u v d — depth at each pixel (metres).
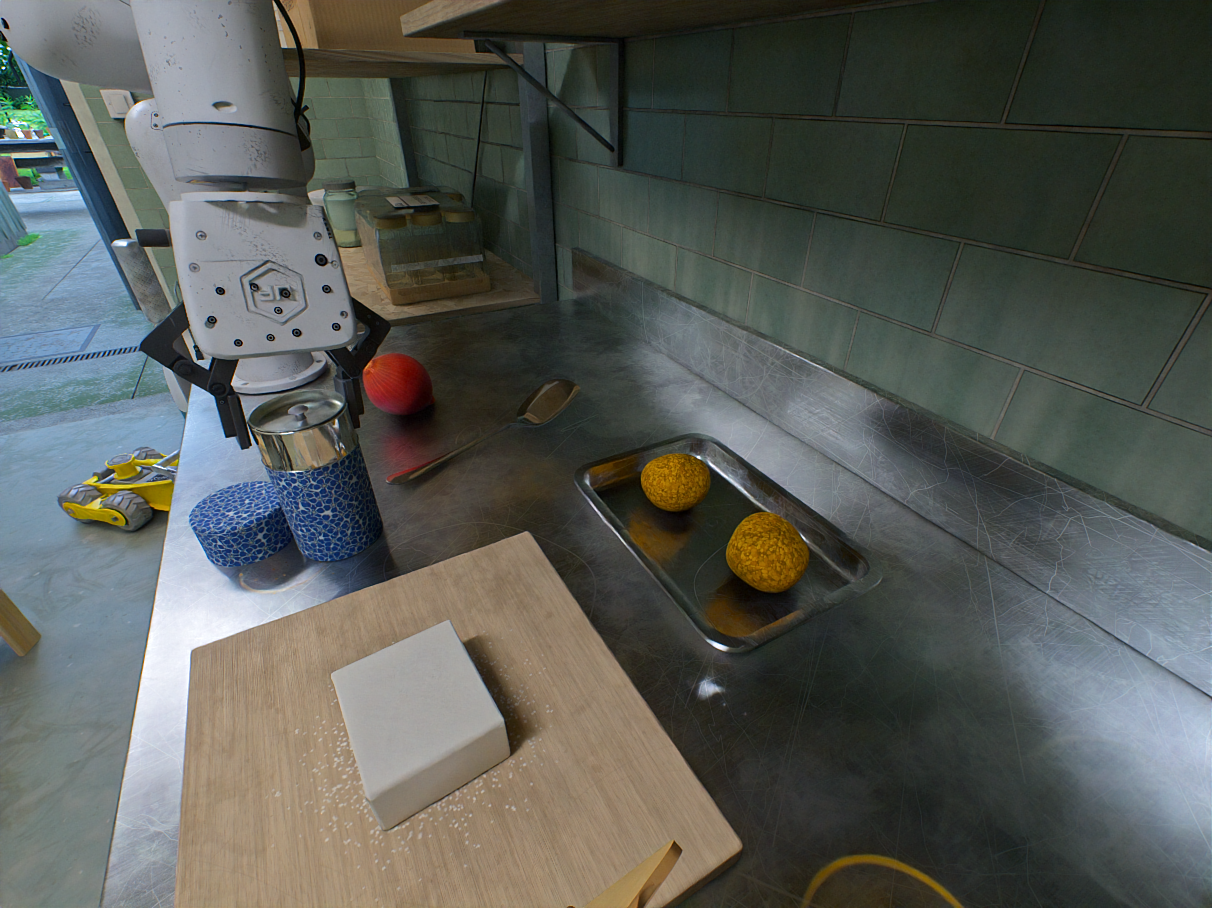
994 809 0.298
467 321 0.931
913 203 0.451
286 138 0.360
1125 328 0.354
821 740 0.329
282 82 0.356
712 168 0.643
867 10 0.442
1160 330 0.340
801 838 0.286
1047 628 0.398
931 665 0.372
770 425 0.640
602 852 0.267
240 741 0.312
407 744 0.275
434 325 0.915
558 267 1.096
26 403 2.618
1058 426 0.402
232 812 0.282
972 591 0.428
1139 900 0.264
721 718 0.341
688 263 0.730
